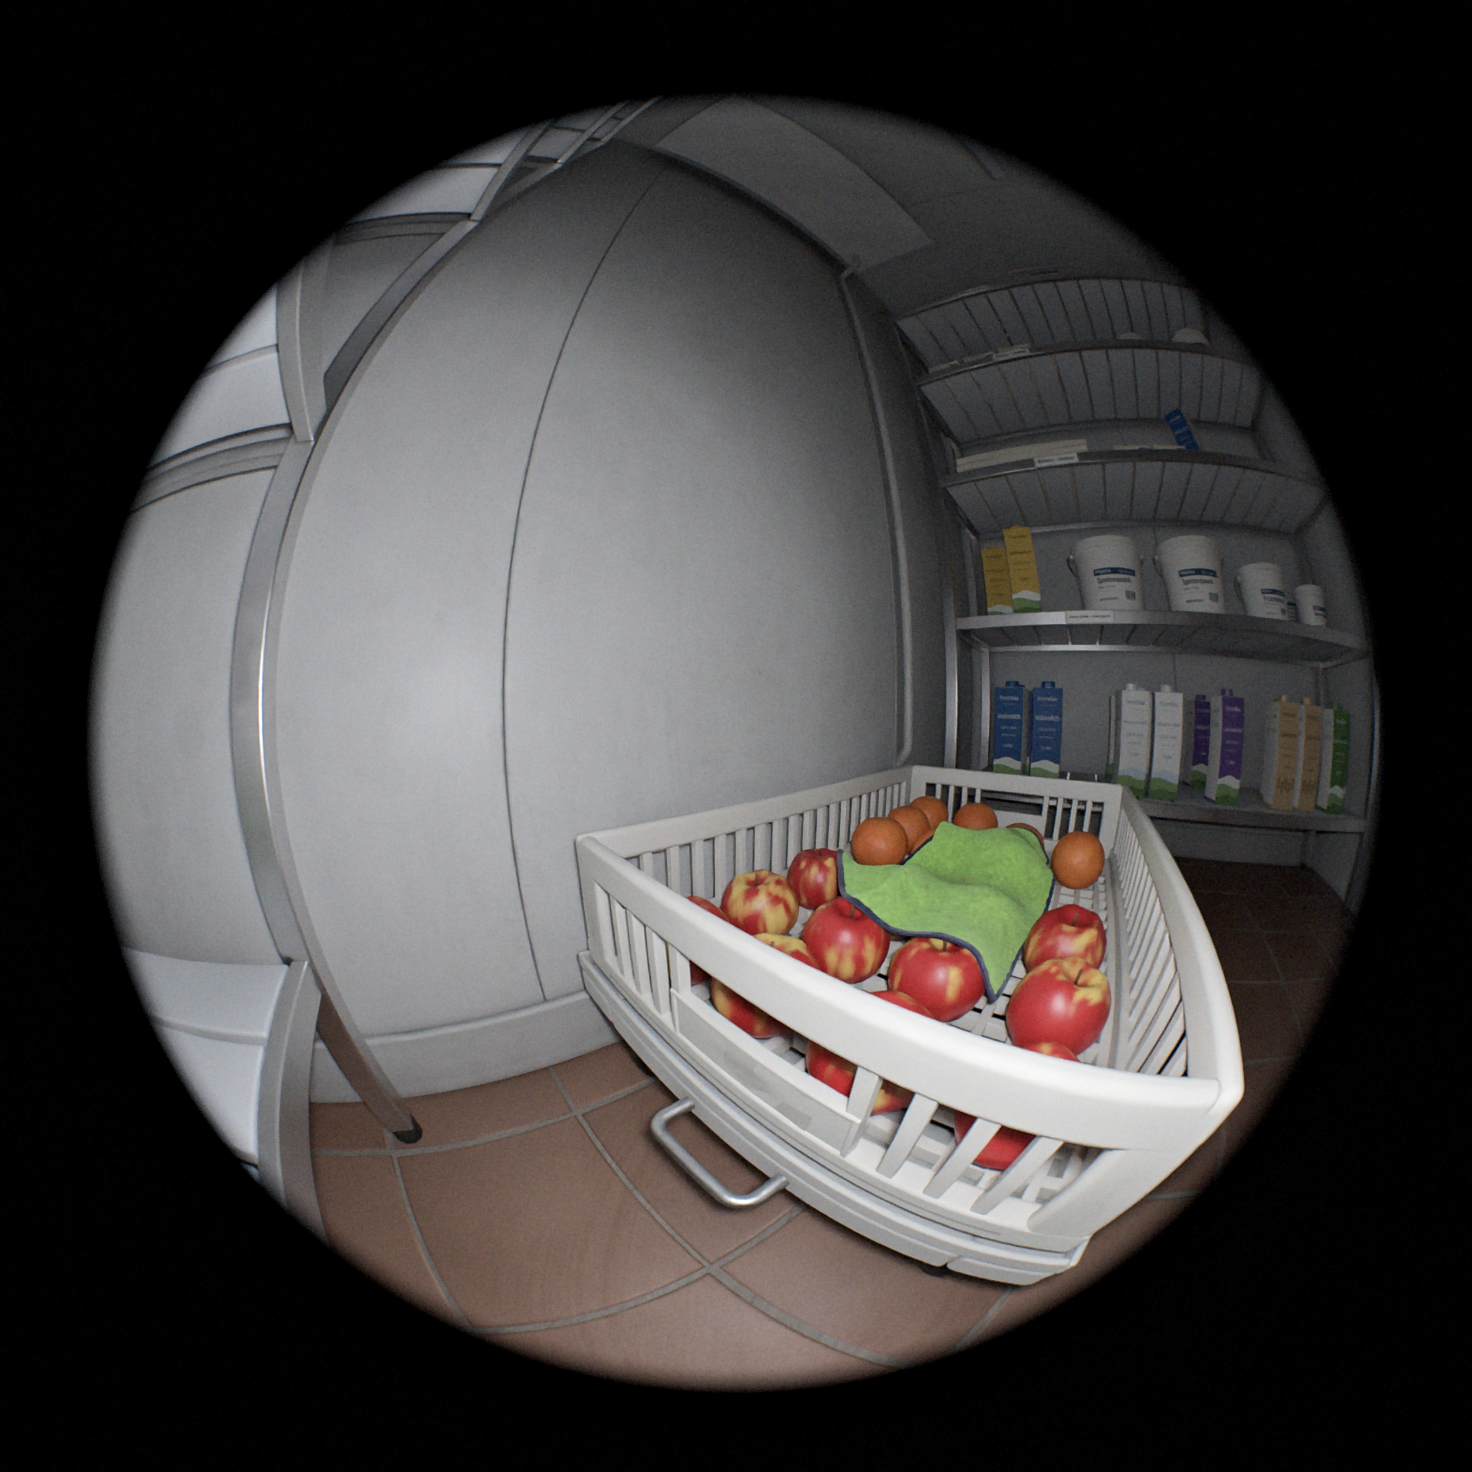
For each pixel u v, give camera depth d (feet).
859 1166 0.323
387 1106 0.447
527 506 0.937
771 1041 0.680
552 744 1.071
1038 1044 0.367
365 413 0.504
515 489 0.901
